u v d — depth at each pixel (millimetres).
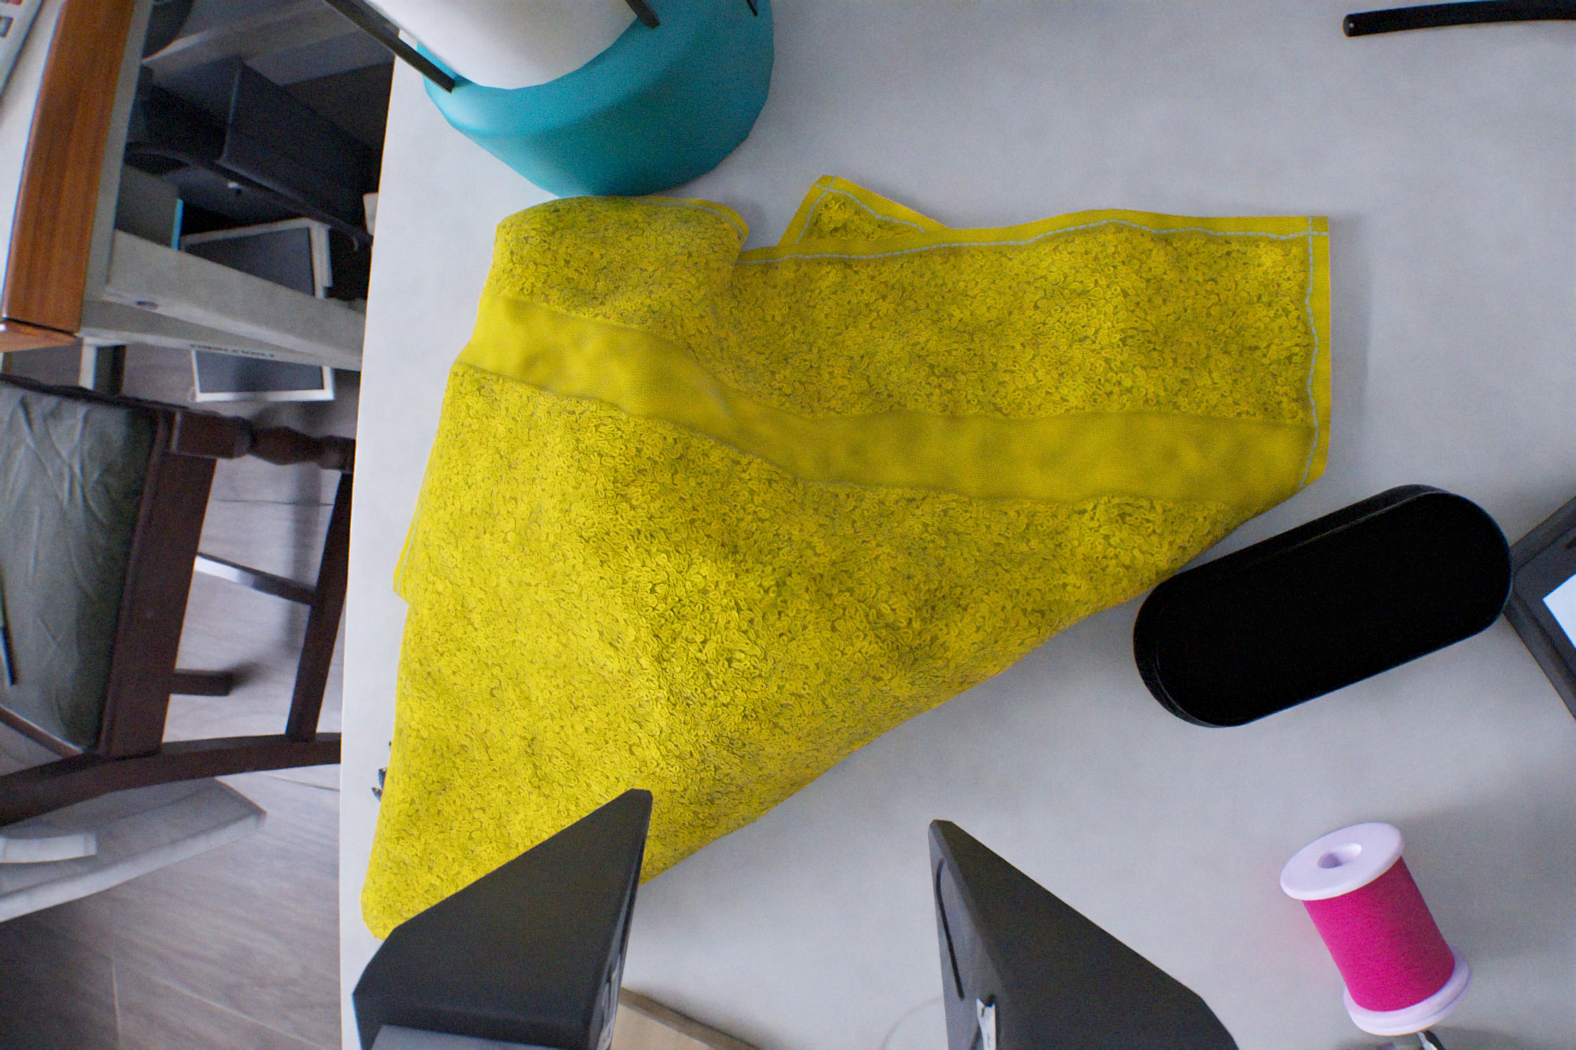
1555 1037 196
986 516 219
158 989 1375
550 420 226
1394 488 206
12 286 360
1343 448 220
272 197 605
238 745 958
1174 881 229
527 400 232
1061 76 244
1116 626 236
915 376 232
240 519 1325
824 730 217
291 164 1111
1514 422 207
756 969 263
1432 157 214
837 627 204
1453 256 212
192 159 536
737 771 224
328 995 1253
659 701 216
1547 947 199
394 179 313
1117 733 235
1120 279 223
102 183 412
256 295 518
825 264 249
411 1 184
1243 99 229
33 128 361
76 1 366
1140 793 232
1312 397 218
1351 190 220
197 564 1112
